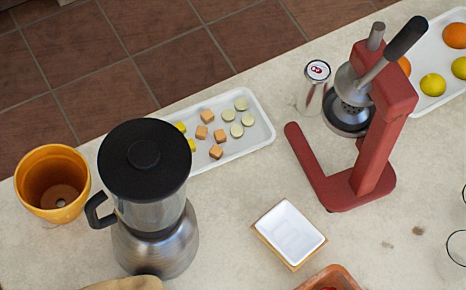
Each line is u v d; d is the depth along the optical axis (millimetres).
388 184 1576
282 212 1531
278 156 1624
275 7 2961
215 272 1502
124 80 2790
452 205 1582
